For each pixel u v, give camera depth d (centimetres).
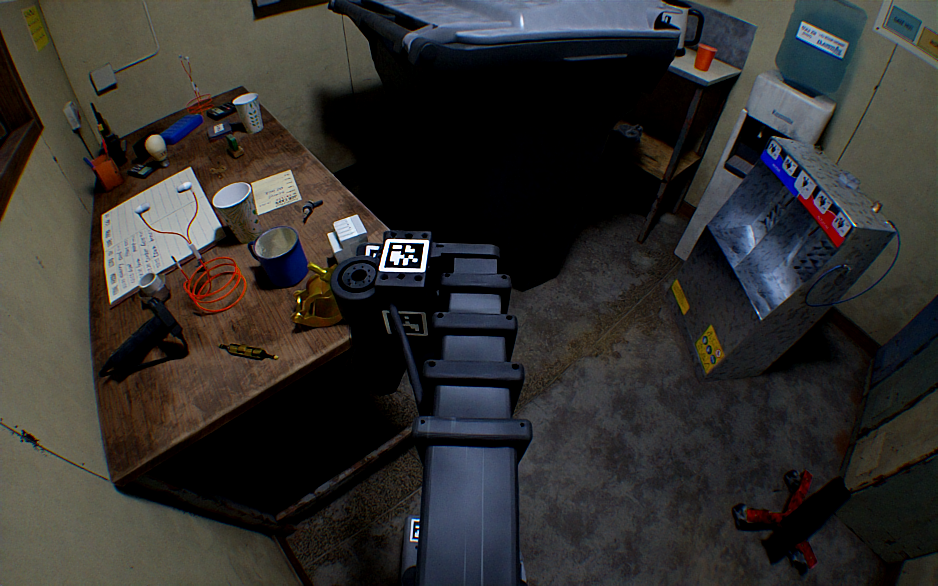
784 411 123.3
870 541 79.9
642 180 213.2
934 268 98.4
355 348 30.2
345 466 113.6
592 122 106.2
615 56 84.3
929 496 58.6
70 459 35.1
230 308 62.1
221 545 61.9
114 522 36.4
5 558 15.3
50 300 48.4
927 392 75.9
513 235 129.0
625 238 187.4
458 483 16.8
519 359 141.8
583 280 168.1
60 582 20.2
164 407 48.8
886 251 116.8
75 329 53.8
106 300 61.9
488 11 78.4
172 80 122.1
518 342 146.7
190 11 110.0
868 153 108.6
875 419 99.5
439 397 19.9
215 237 72.4
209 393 51.2
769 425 120.1
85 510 32.1
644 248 182.9
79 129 93.7
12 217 42.5
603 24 79.8
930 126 80.9
